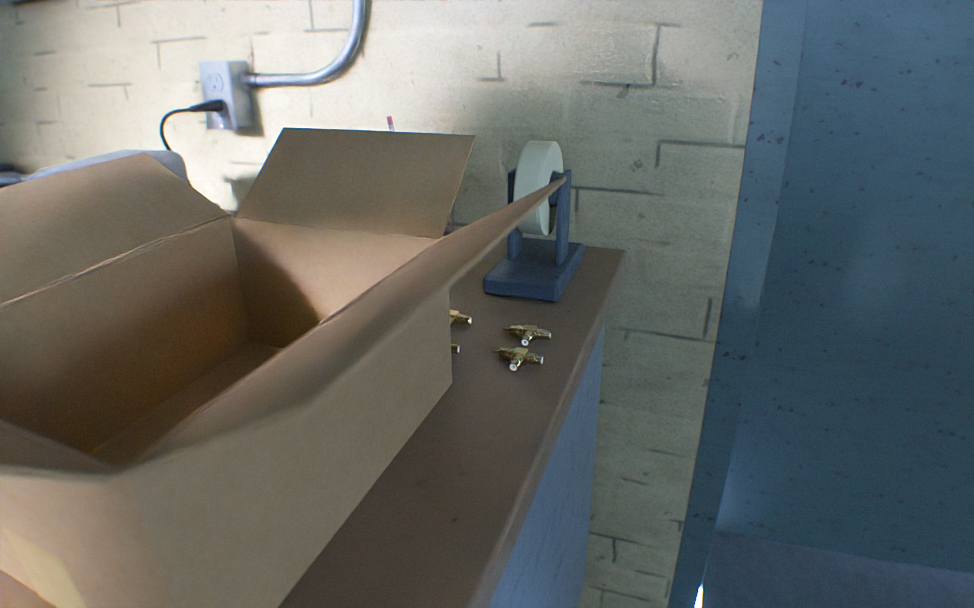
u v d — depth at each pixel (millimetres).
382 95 831
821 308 1008
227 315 487
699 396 848
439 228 428
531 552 509
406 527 330
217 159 970
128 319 393
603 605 1072
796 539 1198
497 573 319
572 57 729
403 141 478
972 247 888
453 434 410
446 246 338
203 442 162
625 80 720
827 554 1188
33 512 228
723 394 835
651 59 701
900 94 847
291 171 489
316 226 452
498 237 258
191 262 443
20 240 347
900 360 994
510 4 729
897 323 973
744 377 815
